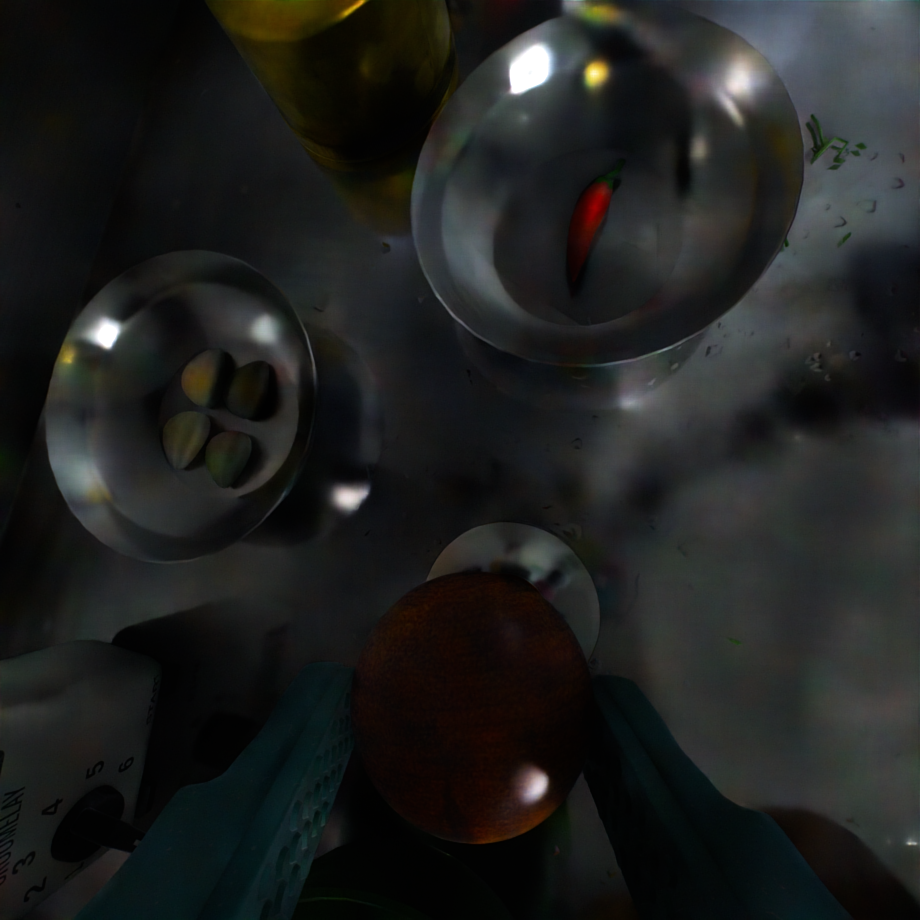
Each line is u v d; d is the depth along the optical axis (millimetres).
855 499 135
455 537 160
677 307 138
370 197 176
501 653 64
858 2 145
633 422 150
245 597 175
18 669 147
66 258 195
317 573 170
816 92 146
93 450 172
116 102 195
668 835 51
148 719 168
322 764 63
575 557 139
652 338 134
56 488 198
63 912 182
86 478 166
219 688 175
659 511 146
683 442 146
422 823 65
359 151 171
